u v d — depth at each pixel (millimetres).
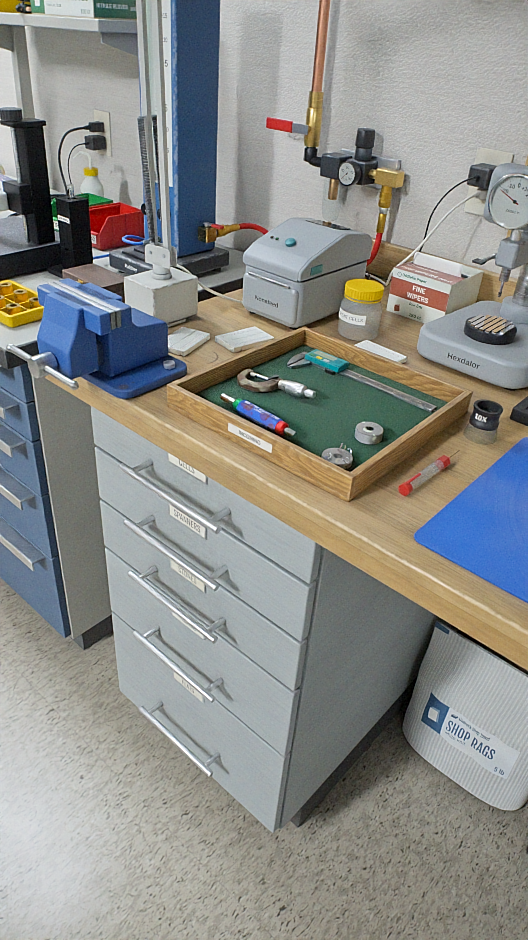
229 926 1171
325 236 1117
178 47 1186
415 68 1201
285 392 931
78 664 1623
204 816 1333
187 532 986
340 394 936
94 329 840
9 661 1617
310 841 1304
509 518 730
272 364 1003
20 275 1399
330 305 1167
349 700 1188
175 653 1178
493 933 1183
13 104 2078
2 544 1605
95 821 1311
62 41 1809
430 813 1364
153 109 1275
